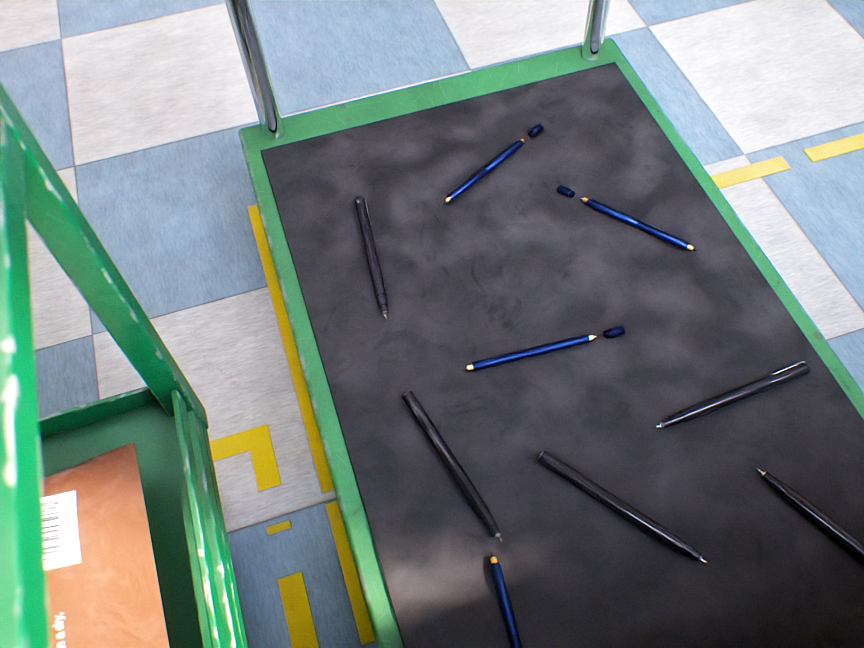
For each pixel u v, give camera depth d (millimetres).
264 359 931
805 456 669
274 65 1218
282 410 894
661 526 630
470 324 750
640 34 1235
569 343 727
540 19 1262
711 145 1101
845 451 670
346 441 688
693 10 1264
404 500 657
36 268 1014
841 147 1092
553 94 920
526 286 772
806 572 617
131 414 707
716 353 726
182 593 620
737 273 774
